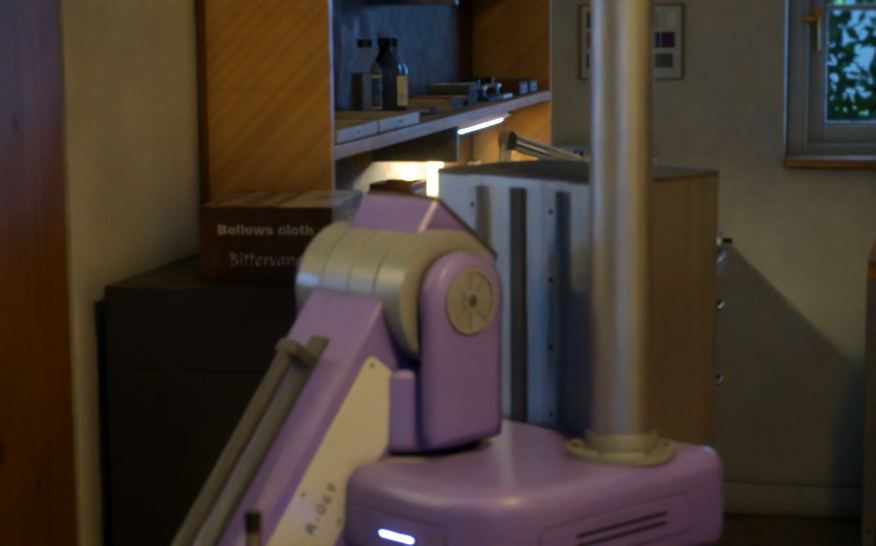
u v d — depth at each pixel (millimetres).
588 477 1613
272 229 2690
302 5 3050
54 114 2583
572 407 1799
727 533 5662
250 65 3080
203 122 3108
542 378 1822
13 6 2458
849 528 5712
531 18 4970
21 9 2481
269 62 3073
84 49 2674
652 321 1670
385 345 1667
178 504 2696
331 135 3071
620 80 1623
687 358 1834
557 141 5848
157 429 2688
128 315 2674
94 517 2741
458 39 4855
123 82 2810
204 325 2653
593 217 1653
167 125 2982
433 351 1648
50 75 2569
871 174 5673
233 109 3095
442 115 3921
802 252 5743
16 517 2497
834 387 5777
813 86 5813
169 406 2679
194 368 2664
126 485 2708
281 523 1608
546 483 1589
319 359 1666
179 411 2677
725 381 5841
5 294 2452
